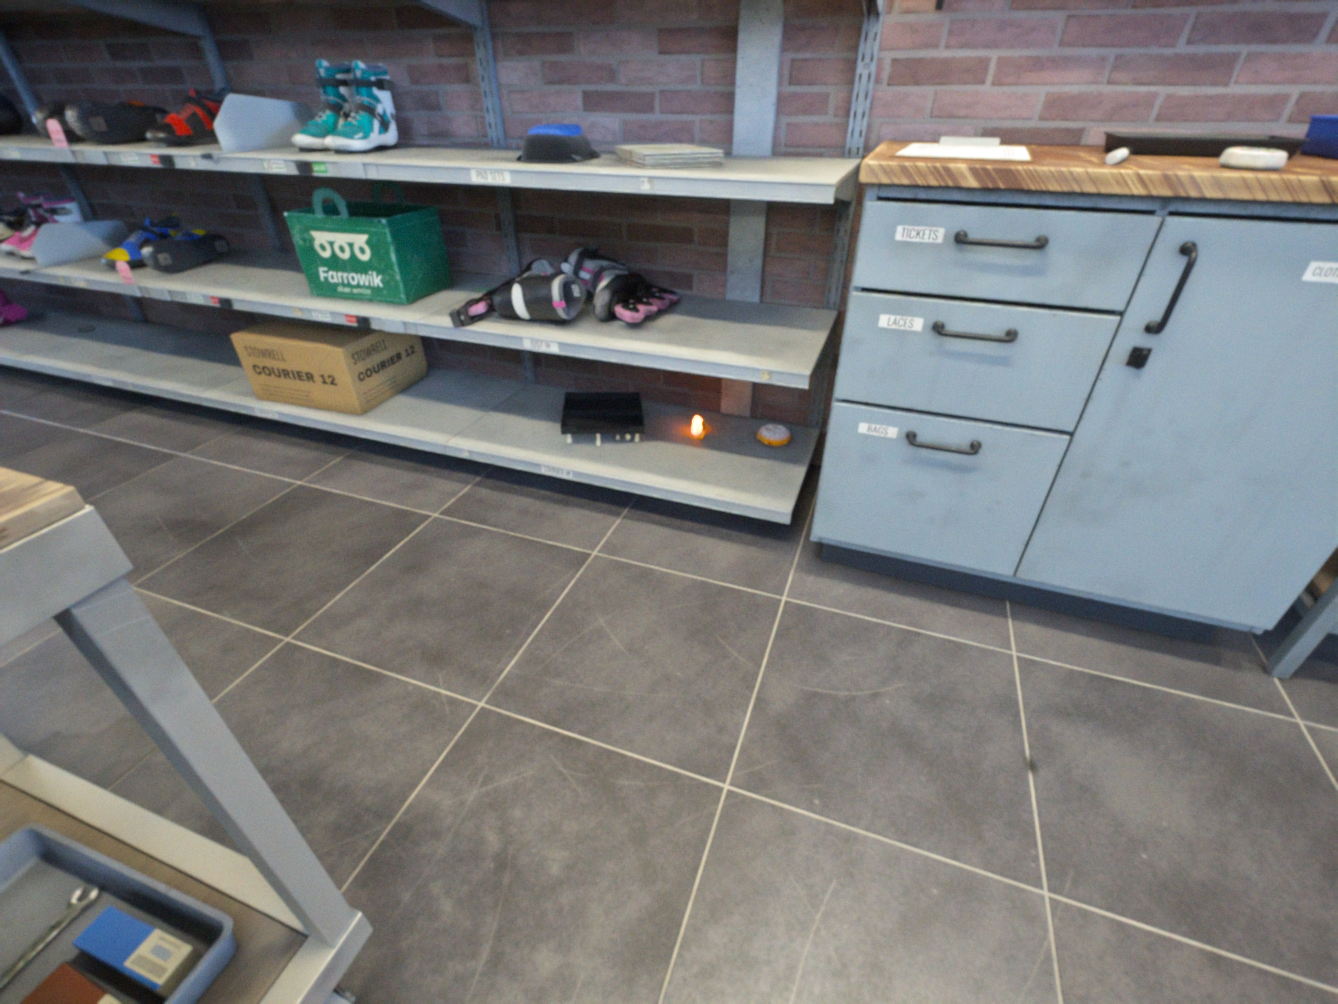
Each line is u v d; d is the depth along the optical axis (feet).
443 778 3.465
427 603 4.646
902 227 3.351
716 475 5.325
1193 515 3.640
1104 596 4.186
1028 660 4.196
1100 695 3.954
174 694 1.507
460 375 7.175
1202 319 3.116
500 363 7.102
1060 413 3.588
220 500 5.801
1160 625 4.366
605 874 3.043
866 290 4.255
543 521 5.534
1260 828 3.242
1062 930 2.845
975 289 3.393
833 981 2.680
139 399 7.682
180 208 7.500
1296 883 3.017
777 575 4.924
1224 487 3.501
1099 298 3.218
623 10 4.812
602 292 4.877
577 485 6.040
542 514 5.625
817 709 3.858
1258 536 3.580
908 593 4.752
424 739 3.673
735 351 4.545
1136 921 2.879
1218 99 3.959
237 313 8.141
